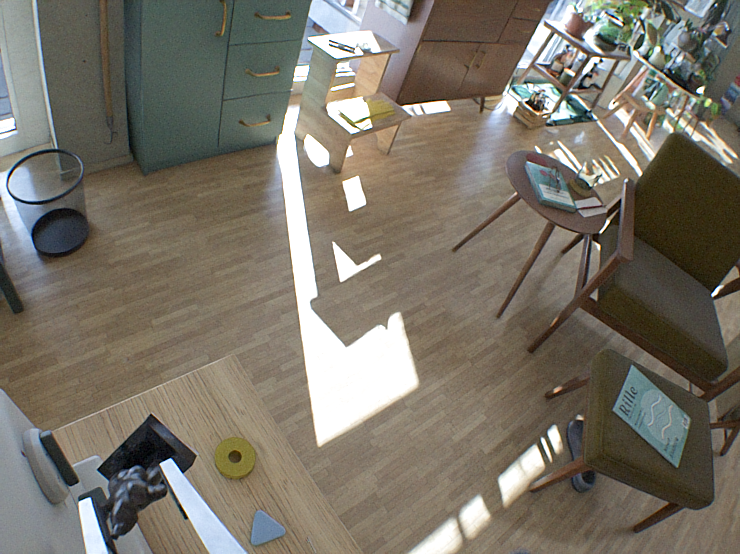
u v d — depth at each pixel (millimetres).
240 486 499
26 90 1463
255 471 515
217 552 163
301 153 2092
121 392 1210
